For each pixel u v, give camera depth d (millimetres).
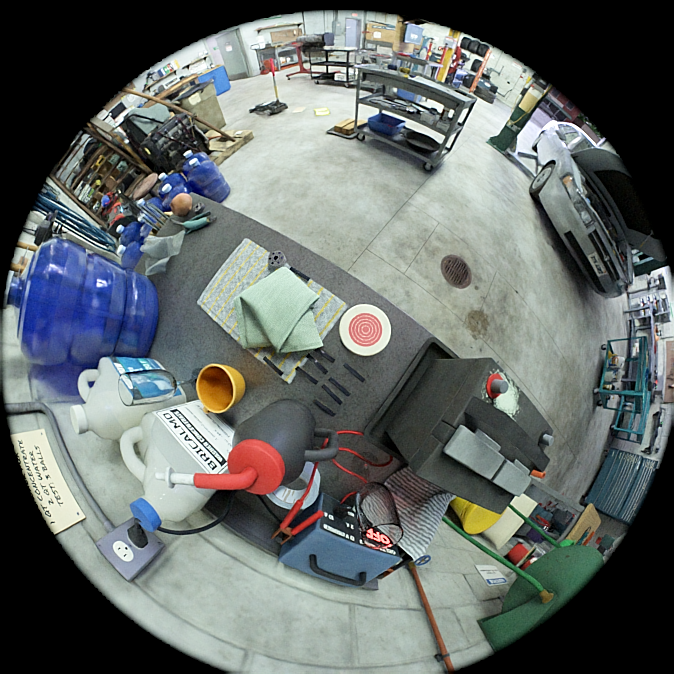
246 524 333
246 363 412
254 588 189
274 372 412
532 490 977
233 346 414
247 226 429
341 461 403
